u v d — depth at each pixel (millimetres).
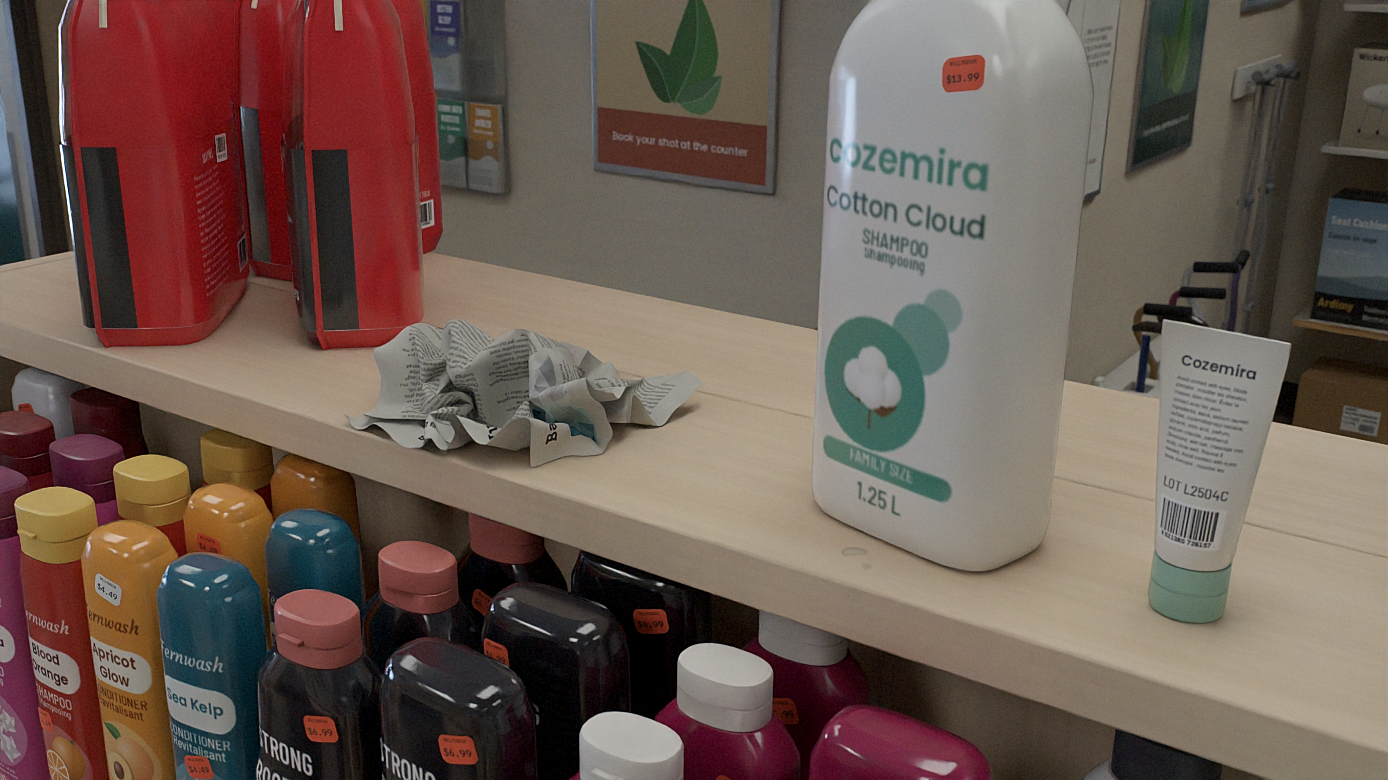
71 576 778
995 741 761
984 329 574
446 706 602
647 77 3093
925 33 564
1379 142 4585
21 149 4649
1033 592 598
